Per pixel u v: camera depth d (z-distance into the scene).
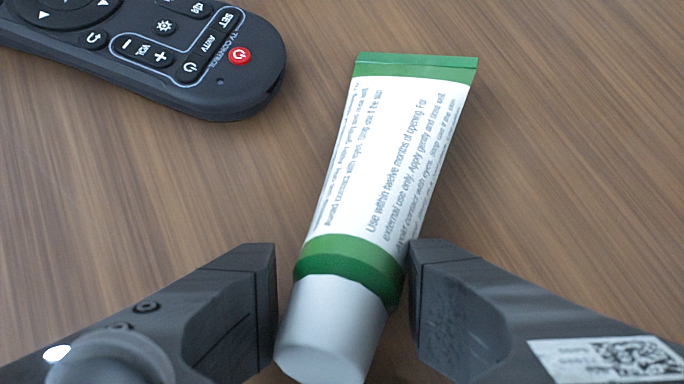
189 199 0.185
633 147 0.207
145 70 0.192
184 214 0.182
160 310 0.113
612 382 0.084
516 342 0.097
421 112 0.187
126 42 0.196
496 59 0.225
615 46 0.233
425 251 0.146
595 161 0.202
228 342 0.127
